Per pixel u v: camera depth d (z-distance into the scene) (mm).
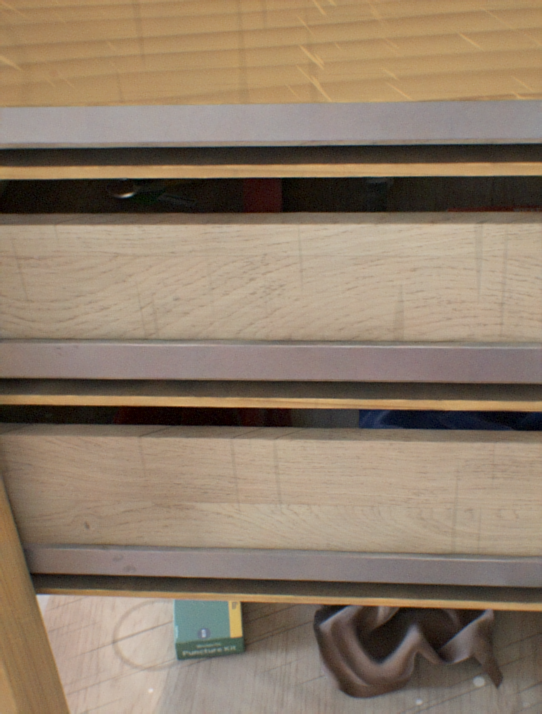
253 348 650
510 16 467
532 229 592
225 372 662
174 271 629
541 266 605
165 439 706
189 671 941
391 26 474
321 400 663
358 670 916
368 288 624
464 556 742
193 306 642
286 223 604
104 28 485
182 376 667
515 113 549
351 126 560
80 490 739
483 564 741
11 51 496
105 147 586
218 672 938
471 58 479
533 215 595
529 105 546
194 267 626
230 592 776
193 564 765
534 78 482
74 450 718
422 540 739
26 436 714
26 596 768
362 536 742
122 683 936
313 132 564
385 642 948
